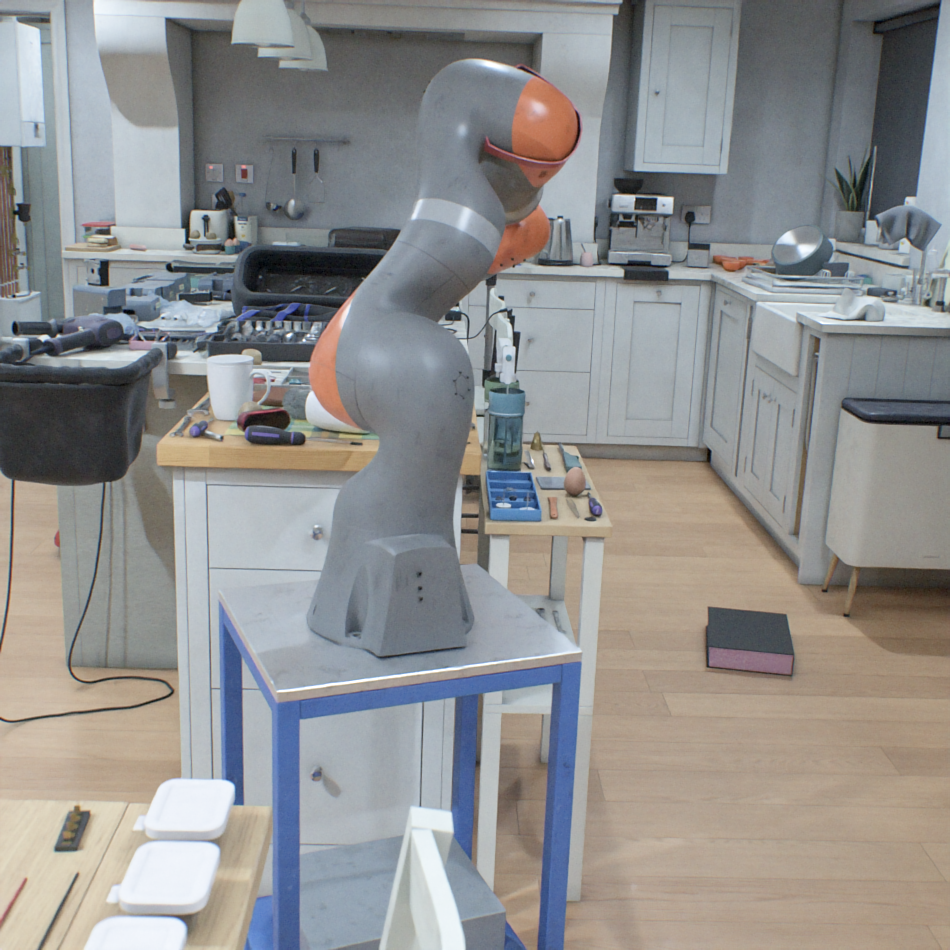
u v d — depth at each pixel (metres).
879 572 4.248
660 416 5.850
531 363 5.761
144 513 3.266
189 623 2.208
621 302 5.697
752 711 3.251
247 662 1.687
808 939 2.301
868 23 5.806
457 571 1.633
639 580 4.232
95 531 3.276
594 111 5.659
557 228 5.671
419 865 0.995
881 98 5.801
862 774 2.935
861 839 2.651
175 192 5.762
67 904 1.094
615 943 2.268
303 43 3.507
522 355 5.751
